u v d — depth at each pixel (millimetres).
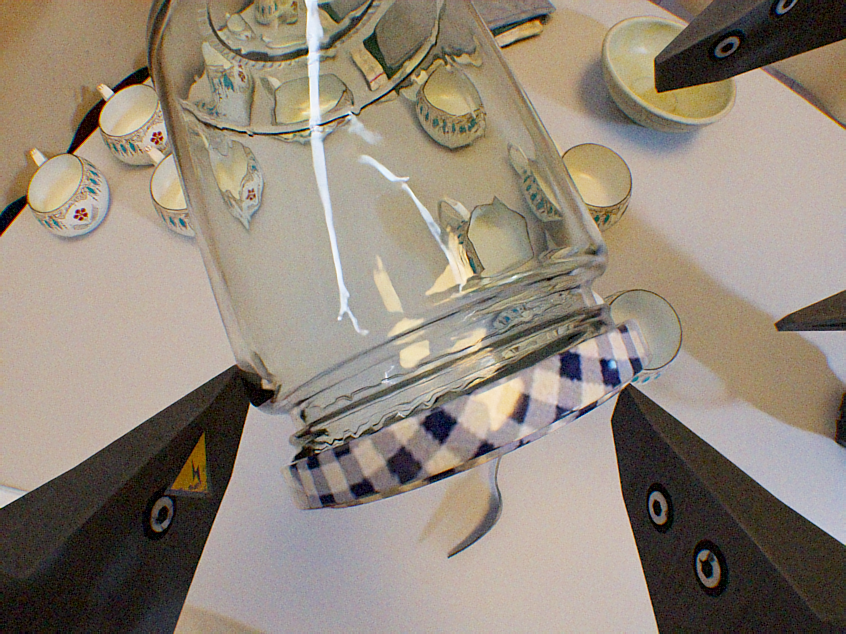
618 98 464
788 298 463
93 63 480
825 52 498
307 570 384
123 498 60
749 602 53
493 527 397
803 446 418
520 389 63
